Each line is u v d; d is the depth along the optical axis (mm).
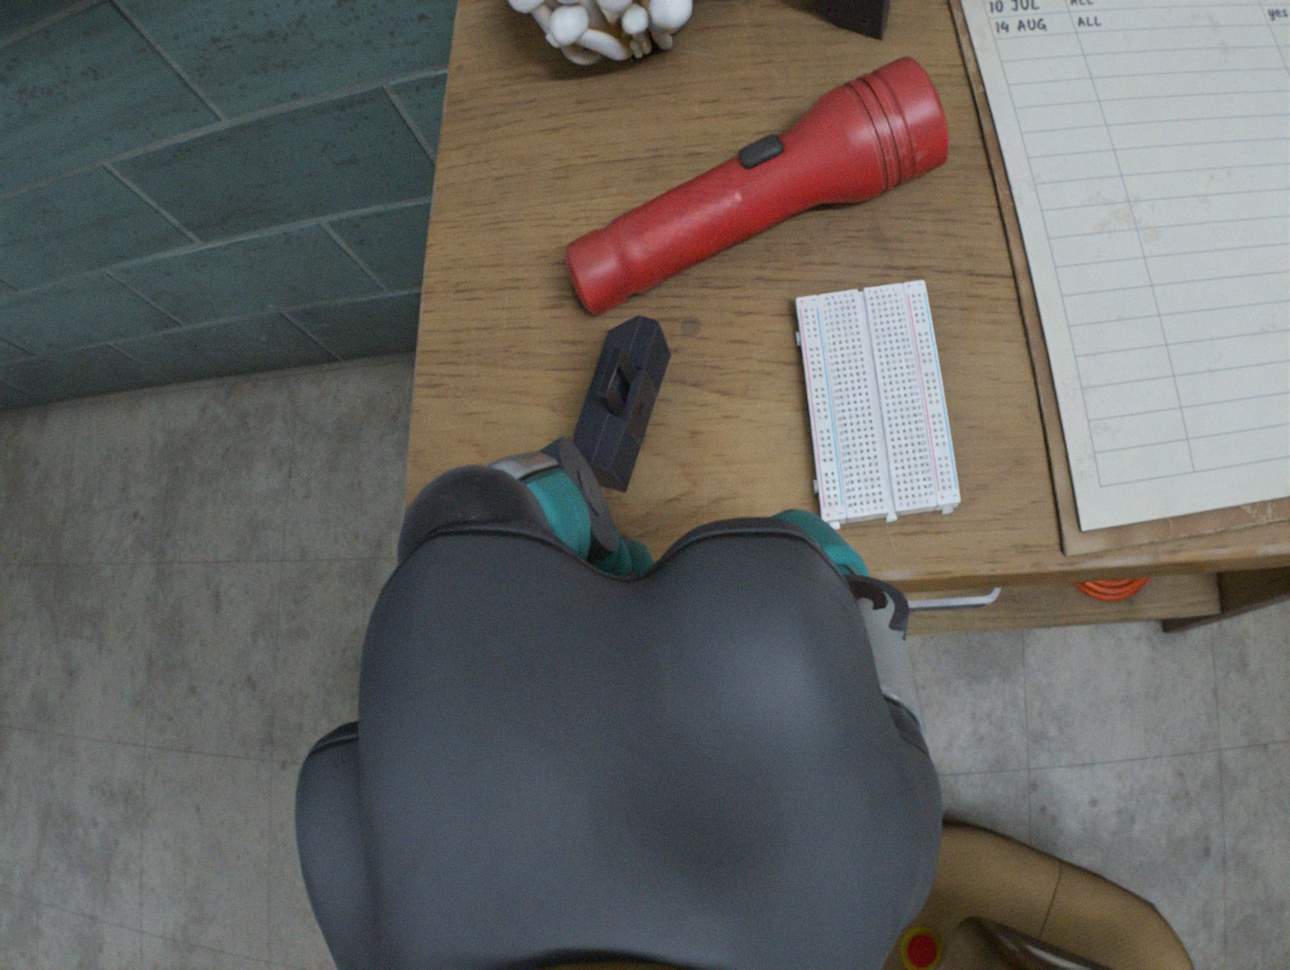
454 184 387
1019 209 332
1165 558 297
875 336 327
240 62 732
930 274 338
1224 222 315
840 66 367
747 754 100
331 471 1387
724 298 350
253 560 1377
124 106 764
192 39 693
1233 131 323
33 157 815
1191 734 1067
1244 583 859
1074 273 322
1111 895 821
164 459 1462
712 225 328
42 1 610
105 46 679
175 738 1331
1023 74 346
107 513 1462
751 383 340
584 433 309
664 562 118
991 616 968
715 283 353
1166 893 1025
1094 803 1074
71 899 1300
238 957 1226
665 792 95
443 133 396
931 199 345
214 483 1427
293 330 1302
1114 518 299
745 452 334
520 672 97
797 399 336
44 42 657
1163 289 314
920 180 348
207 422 1460
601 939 83
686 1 329
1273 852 1005
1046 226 329
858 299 331
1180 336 309
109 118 777
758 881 90
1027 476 313
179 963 1239
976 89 350
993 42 352
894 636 168
